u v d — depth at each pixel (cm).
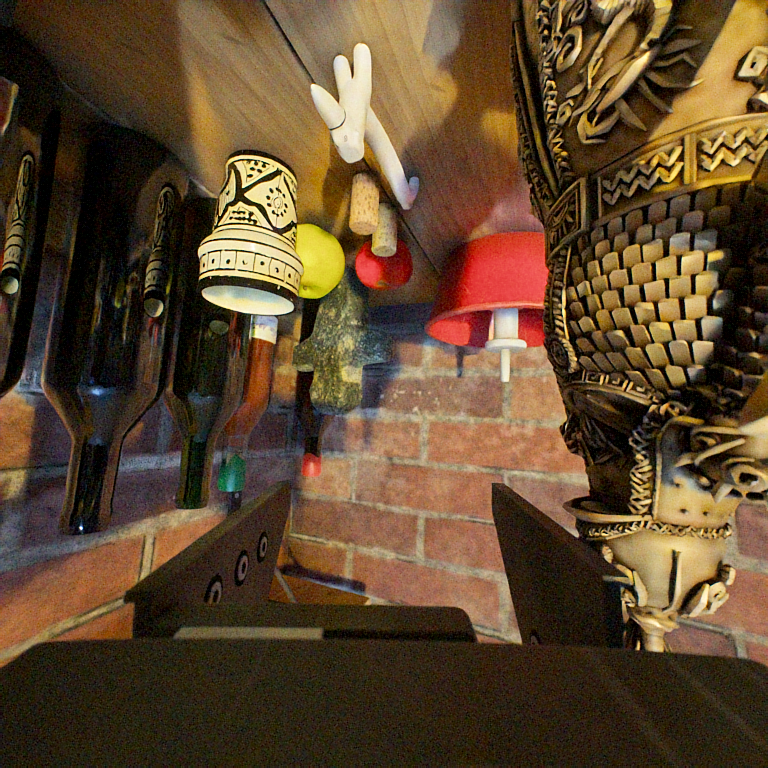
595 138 10.1
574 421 14.0
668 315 8.5
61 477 37.5
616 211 9.7
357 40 20.7
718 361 8.1
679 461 8.4
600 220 10.1
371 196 31.0
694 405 8.6
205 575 7.6
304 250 37.4
